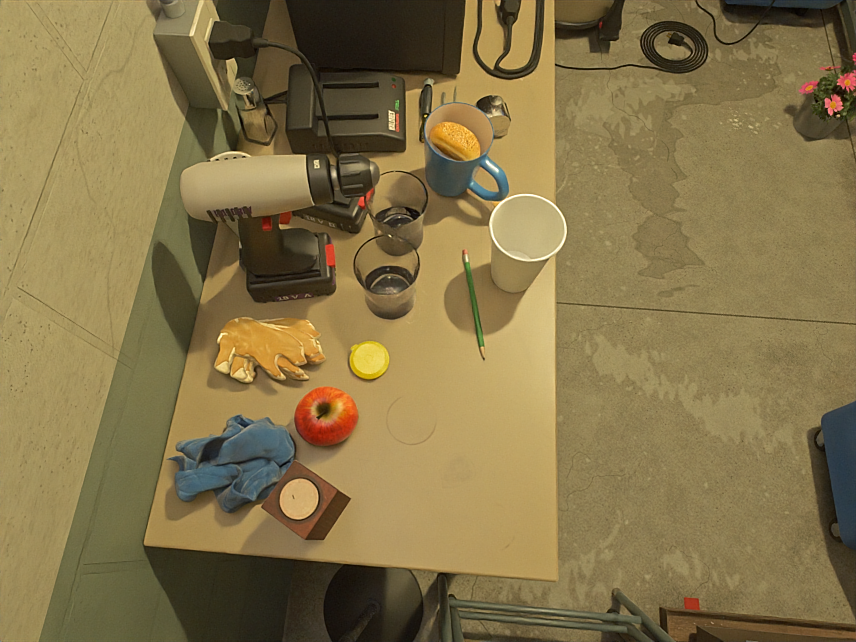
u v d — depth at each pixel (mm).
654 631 1188
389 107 847
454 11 799
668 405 1631
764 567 1478
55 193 483
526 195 692
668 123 1985
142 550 679
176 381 736
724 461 1574
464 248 807
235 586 1032
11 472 456
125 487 630
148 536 674
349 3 795
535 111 892
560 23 2044
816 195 1876
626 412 1625
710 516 1523
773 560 1483
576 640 1422
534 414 722
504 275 733
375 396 732
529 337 759
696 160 1929
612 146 1953
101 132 541
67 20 483
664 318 1726
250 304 779
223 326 768
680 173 1911
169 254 692
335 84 845
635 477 1561
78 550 552
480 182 846
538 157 861
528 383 736
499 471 697
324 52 877
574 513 1529
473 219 824
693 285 1764
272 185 572
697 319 1724
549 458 702
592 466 1573
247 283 742
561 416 1623
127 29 571
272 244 680
